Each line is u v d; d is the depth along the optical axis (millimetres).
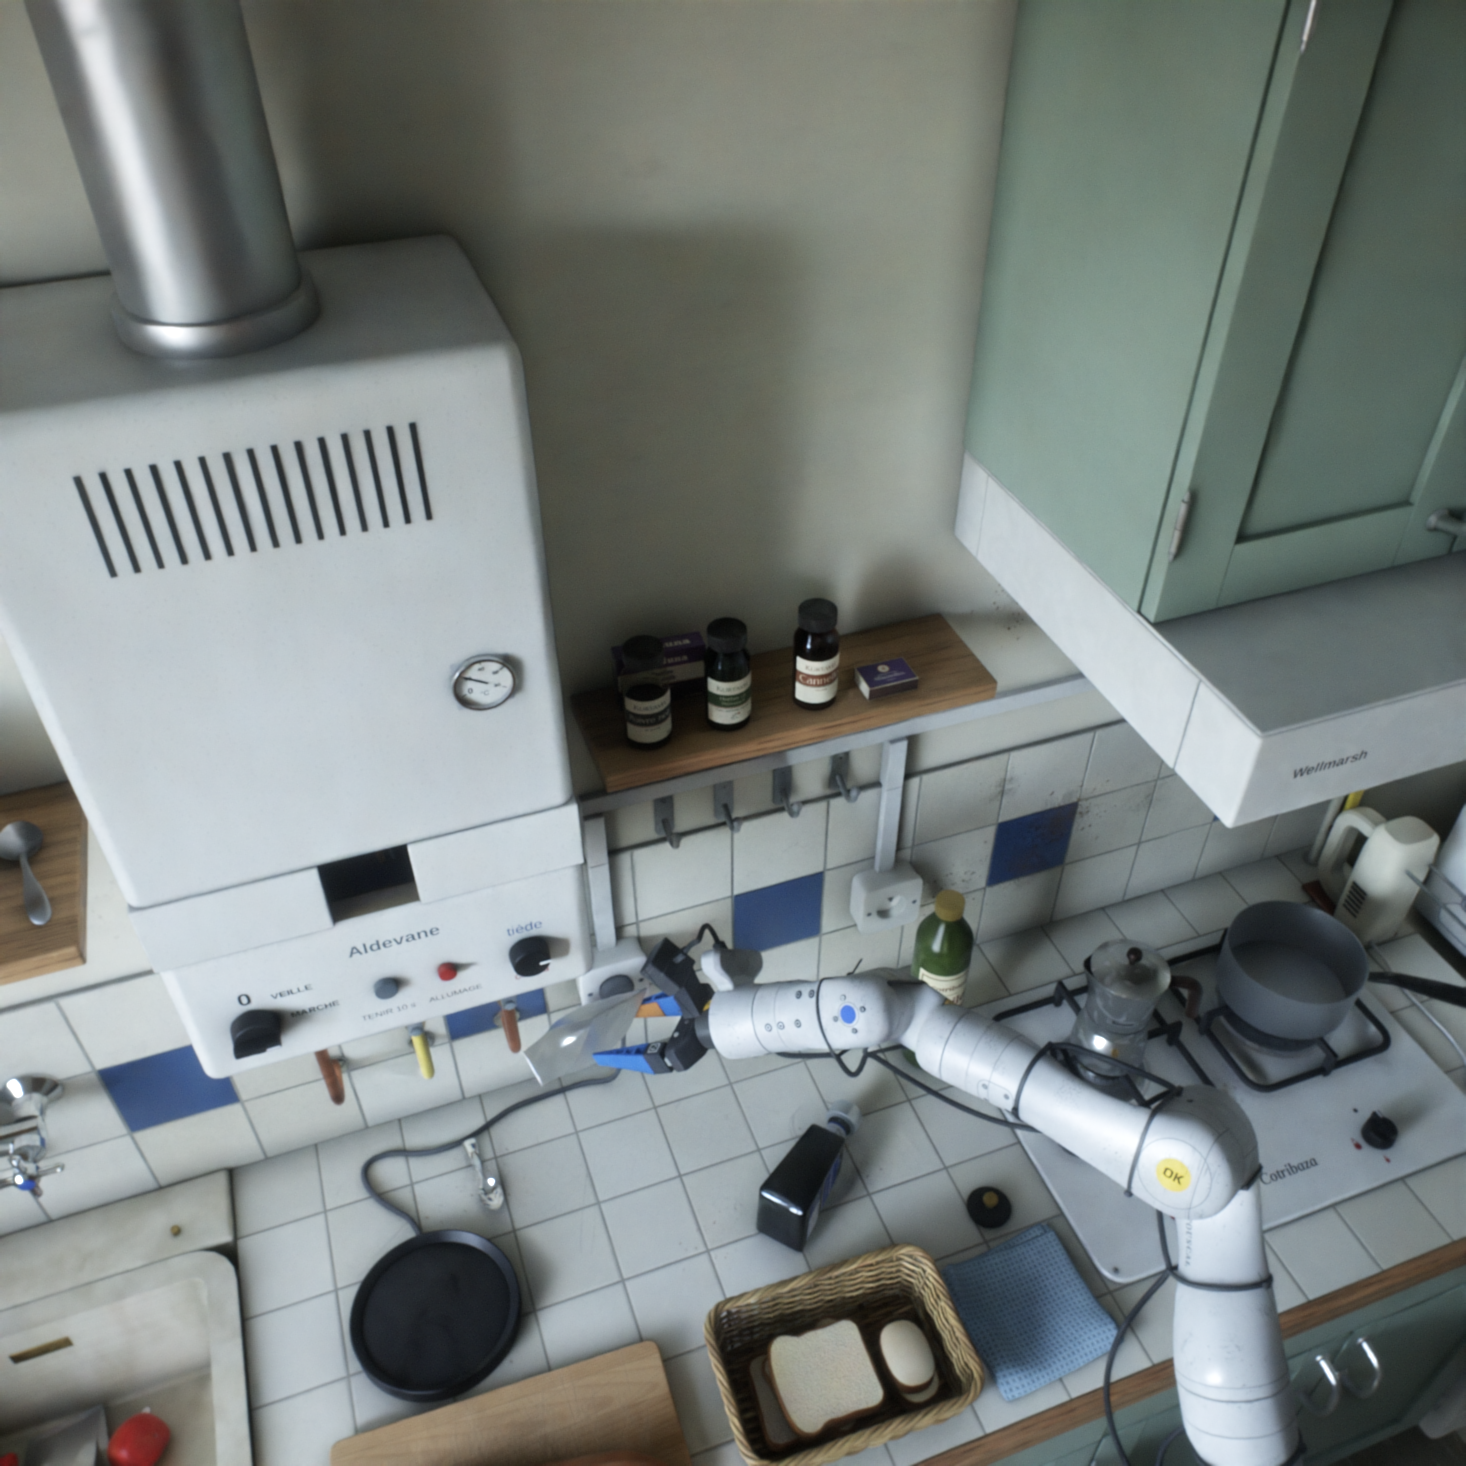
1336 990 1677
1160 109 881
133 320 781
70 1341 1421
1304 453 983
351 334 814
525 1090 1625
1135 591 1040
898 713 1272
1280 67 776
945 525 1314
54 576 792
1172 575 1005
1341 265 882
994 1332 1379
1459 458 1037
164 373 772
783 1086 1630
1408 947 1802
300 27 851
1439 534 1089
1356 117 802
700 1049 1345
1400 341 945
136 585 814
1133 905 1860
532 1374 1363
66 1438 1454
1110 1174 1095
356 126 899
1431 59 805
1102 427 1031
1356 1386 1666
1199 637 1025
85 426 744
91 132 712
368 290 867
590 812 1374
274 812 962
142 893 966
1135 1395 1364
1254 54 791
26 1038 1300
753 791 1459
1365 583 1083
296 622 870
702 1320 1406
